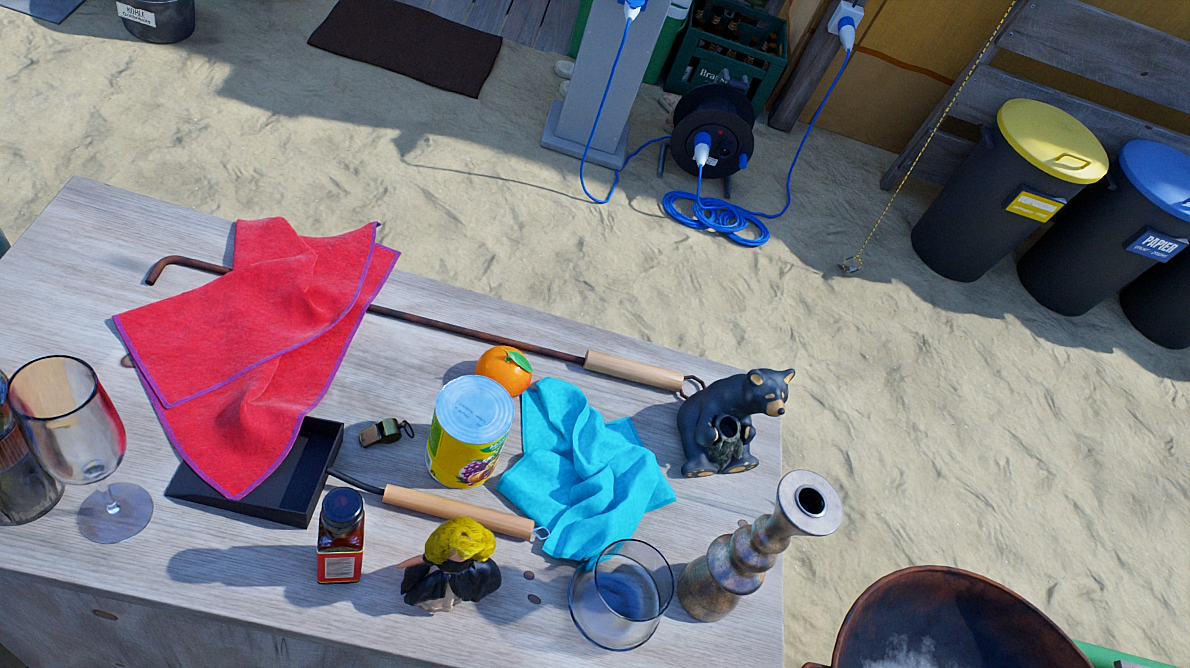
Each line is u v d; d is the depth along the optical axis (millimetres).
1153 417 2785
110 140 2235
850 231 2936
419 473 802
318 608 702
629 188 2732
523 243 2441
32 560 664
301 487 759
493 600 748
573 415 886
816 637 1946
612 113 2625
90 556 677
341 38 2752
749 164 3006
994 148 2589
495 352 855
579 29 2977
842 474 2261
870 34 2945
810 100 3192
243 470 750
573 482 840
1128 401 2798
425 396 856
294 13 2783
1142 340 3037
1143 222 2607
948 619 1689
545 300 2331
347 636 695
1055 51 2589
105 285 829
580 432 864
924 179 3047
